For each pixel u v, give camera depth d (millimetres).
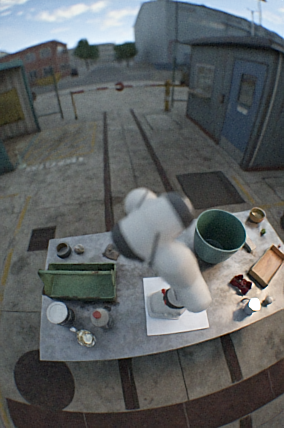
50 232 2326
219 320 816
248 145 2945
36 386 1051
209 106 3931
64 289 955
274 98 2104
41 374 1151
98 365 1276
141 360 1314
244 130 2946
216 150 3795
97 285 977
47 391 1035
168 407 988
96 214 2527
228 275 990
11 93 3944
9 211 2627
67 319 760
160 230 404
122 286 977
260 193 2776
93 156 3665
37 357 1266
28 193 2921
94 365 1274
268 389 918
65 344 748
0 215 2570
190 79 4466
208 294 566
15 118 4558
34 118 4766
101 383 1159
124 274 1028
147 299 901
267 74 1920
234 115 3113
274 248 1053
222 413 860
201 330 791
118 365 1282
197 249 998
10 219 2502
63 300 913
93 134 4514
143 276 1017
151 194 509
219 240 1141
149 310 860
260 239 1150
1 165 3322
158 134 4361
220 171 3205
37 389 1029
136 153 3680
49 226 2394
